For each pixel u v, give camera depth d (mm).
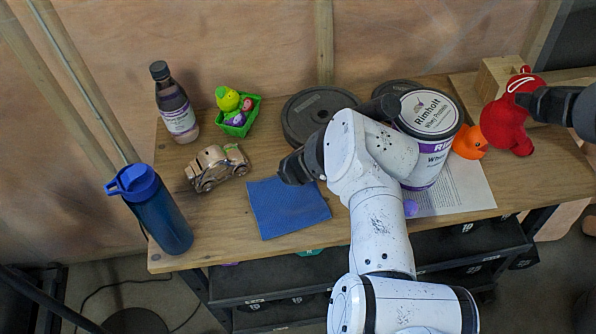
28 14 816
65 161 1205
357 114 537
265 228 830
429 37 1017
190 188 920
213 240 841
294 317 1342
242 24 913
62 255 1628
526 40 1102
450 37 1028
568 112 545
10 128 1052
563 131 937
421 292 373
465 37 1039
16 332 1343
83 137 1117
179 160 969
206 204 892
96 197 1373
